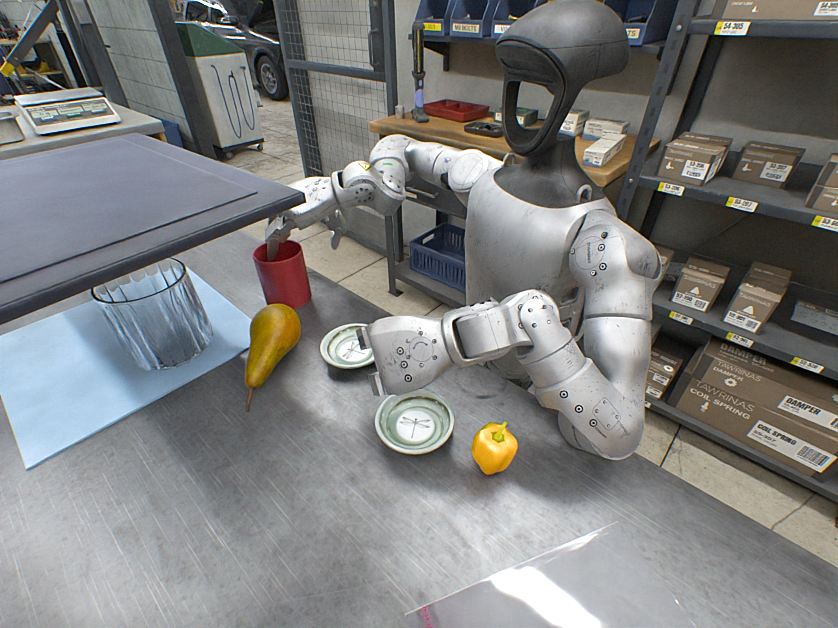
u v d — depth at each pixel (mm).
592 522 421
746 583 375
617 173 1280
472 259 615
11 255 378
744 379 1285
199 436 512
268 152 4490
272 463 481
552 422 520
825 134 1221
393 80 1932
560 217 487
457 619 358
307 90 2673
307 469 474
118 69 4421
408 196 1867
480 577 383
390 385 442
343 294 751
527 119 1637
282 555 401
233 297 749
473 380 578
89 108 1562
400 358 435
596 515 426
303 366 606
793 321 1260
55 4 3734
